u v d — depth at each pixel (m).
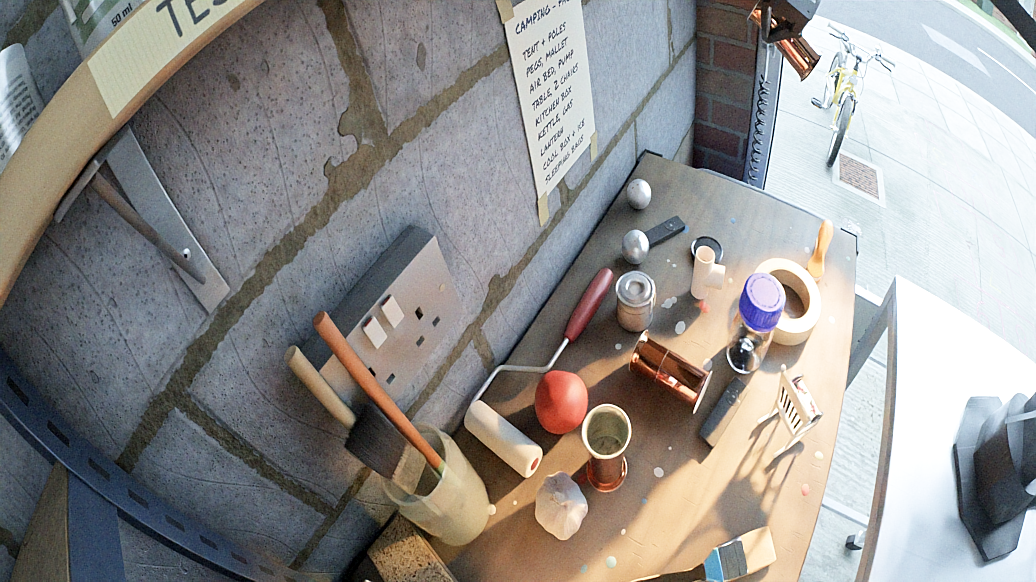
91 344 0.143
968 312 0.972
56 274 0.115
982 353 0.263
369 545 0.421
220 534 0.248
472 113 0.363
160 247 0.139
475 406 0.461
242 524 0.267
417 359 0.350
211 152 0.191
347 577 0.389
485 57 0.352
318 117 0.246
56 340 0.119
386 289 0.300
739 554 0.306
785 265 0.469
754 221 0.562
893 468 0.272
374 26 0.255
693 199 0.623
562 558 0.365
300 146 0.242
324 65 0.236
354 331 0.285
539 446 0.425
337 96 0.252
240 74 0.191
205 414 0.225
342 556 0.386
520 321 0.547
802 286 0.450
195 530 0.212
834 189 1.687
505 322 0.517
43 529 0.081
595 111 0.545
